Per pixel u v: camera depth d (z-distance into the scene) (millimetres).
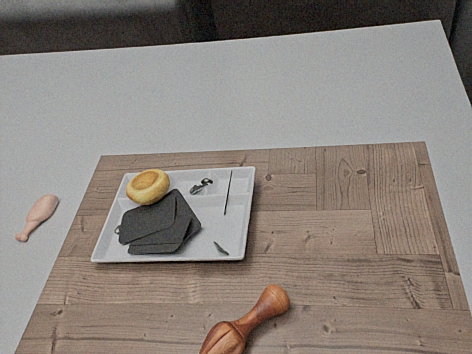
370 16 1332
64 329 686
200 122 967
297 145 878
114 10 1269
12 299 736
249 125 938
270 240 737
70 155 953
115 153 938
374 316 631
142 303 695
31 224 818
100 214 829
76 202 859
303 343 620
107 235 772
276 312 628
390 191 770
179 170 833
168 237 721
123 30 1308
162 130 967
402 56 1017
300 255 711
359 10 1322
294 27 1376
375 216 741
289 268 698
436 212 730
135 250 737
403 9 1309
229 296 681
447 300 633
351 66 1021
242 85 1034
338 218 748
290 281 683
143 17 1273
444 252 682
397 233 714
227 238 730
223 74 1073
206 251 721
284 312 652
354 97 948
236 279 699
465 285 645
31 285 749
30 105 1094
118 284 724
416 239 702
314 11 1337
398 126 873
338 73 1011
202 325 657
